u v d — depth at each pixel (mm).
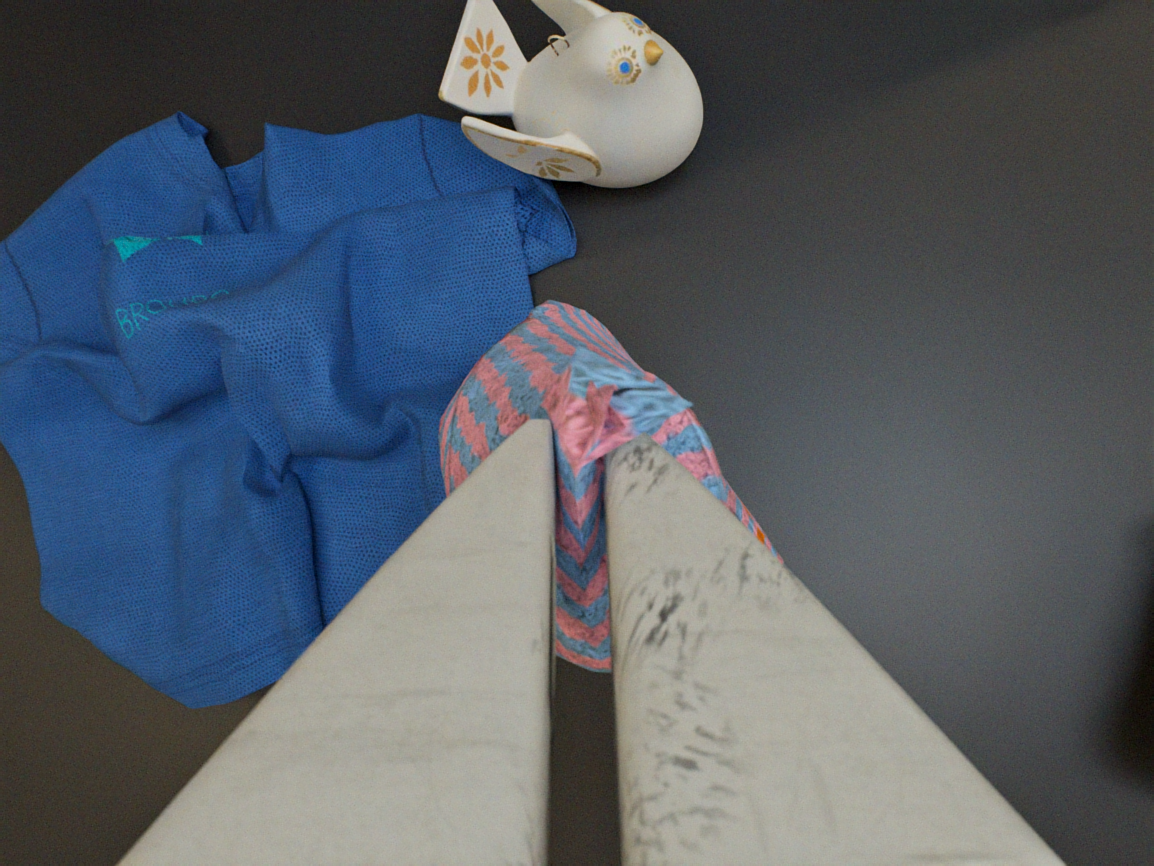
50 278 434
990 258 364
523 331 209
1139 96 361
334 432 368
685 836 66
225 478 392
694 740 74
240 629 380
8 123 463
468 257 386
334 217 415
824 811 67
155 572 406
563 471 118
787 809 67
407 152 414
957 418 359
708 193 389
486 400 168
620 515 104
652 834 67
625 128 330
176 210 421
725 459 374
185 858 65
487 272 387
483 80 353
